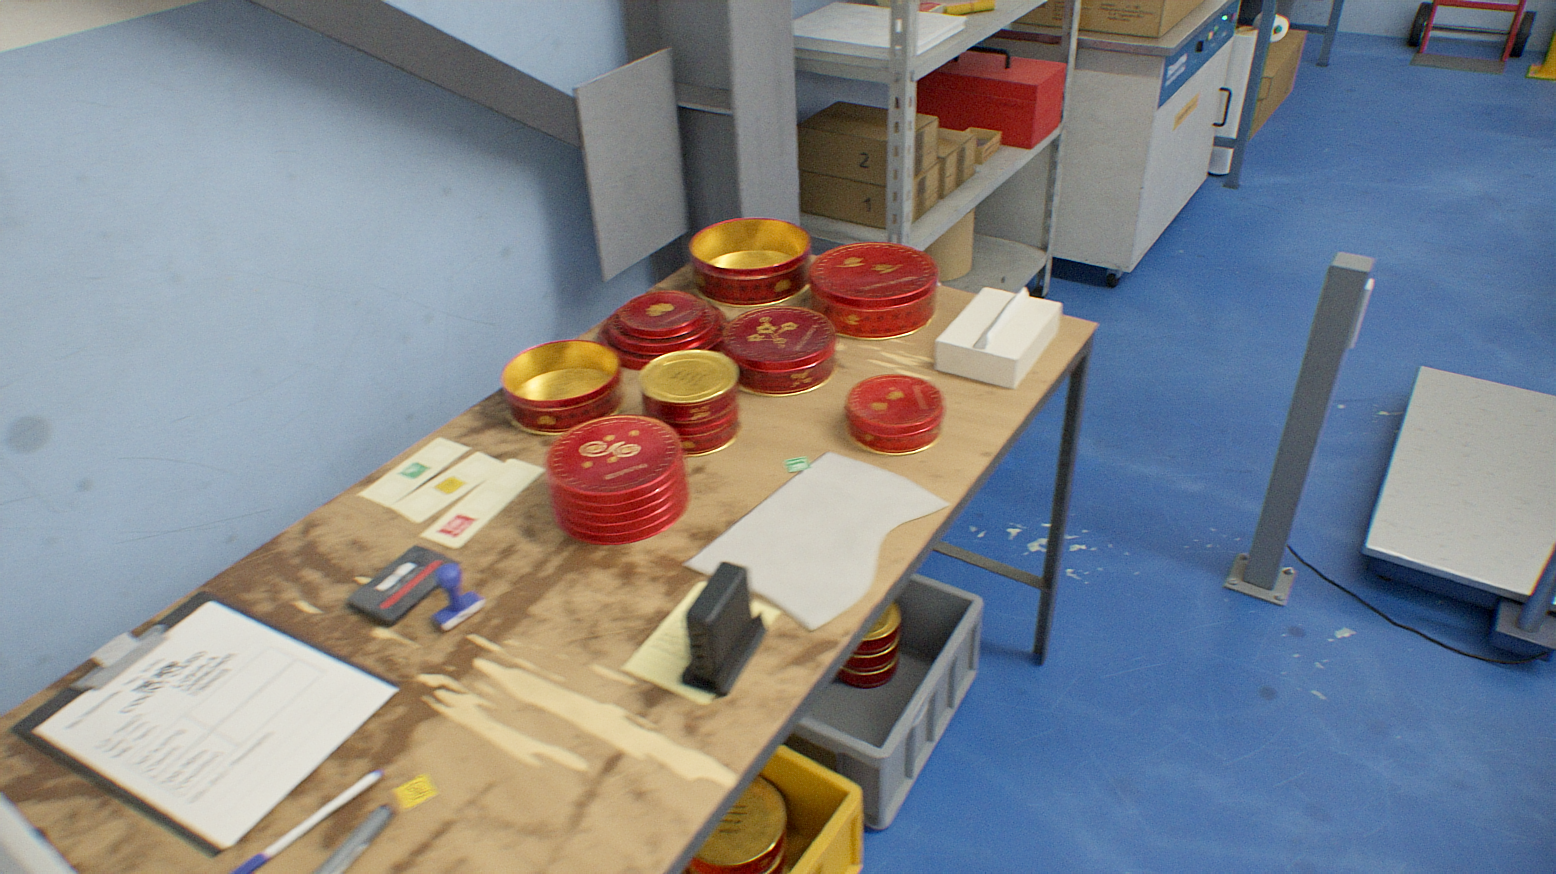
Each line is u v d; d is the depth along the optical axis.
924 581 2.024
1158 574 2.299
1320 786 1.852
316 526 1.358
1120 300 3.293
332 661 1.160
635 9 1.998
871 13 2.406
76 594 1.431
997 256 3.232
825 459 1.423
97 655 1.162
